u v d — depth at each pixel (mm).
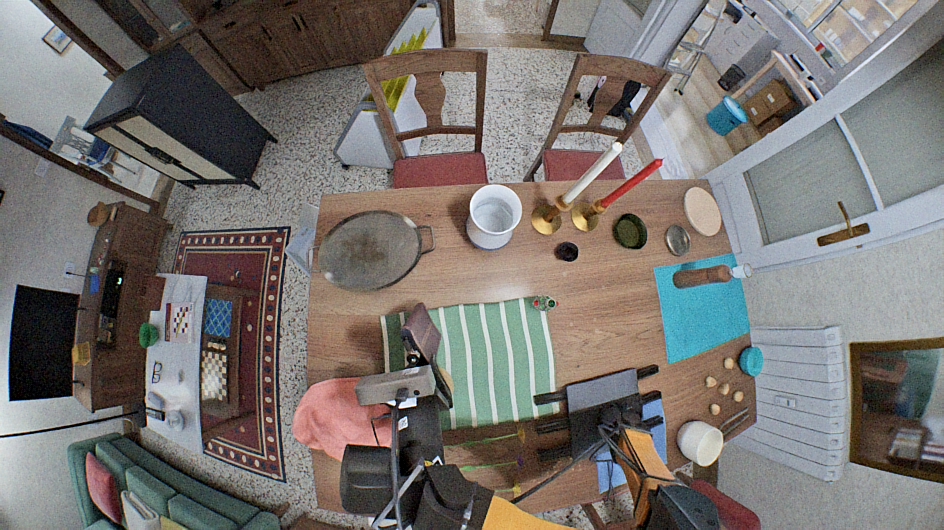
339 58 1717
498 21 2205
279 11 1221
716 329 507
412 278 575
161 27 1003
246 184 1401
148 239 1144
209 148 1047
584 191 659
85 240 772
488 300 558
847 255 398
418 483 166
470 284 571
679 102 1860
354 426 438
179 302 787
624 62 674
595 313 542
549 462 417
